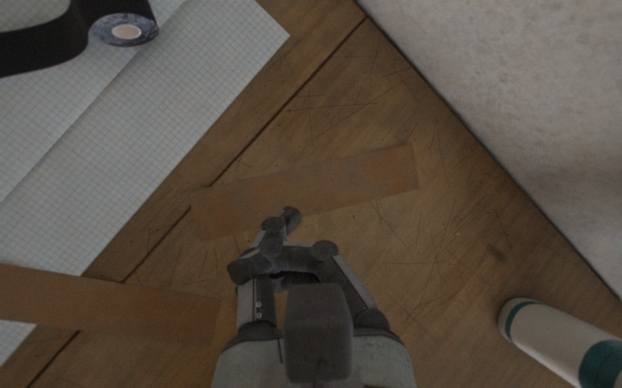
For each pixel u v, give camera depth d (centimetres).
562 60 16.9
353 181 26.0
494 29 18.4
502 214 29.3
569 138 20.9
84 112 21.7
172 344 24.4
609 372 20.4
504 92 21.8
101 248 22.7
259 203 24.7
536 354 25.8
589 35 15.0
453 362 29.8
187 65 22.7
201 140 23.4
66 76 21.2
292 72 24.2
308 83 24.6
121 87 22.0
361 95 25.5
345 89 25.2
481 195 28.6
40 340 22.6
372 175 26.3
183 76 22.7
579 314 32.3
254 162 24.3
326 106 25.0
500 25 17.9
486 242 29.2
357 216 26.4
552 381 32.4
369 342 11.8
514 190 29.3
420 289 28.3
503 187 29.0
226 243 24.5
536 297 31.0
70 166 21.8
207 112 23.2
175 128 22.9
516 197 29.4
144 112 22.4
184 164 23.3
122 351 23.7
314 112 24.9
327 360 6.7
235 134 23.8
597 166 21.2
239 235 24.6
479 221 28.8
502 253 29.7
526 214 29.8
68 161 21.7
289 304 7.7
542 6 15.5
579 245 30.8
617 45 14.5
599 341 22.2
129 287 23.3
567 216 28.3
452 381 30.0
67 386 23.2
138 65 22.0
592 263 31.8
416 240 27.8
